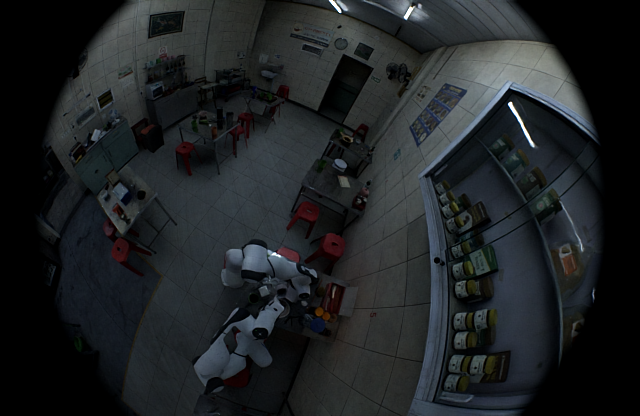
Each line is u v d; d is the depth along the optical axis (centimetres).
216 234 190.7
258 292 114.9
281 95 454.4
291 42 306.0
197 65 217.5
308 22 249.1
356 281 142.2
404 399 33.8
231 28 205.1
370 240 158.2
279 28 270.5
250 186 249.5
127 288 95.9
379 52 279.9
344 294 139.6
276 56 347.4
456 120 92.0
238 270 72.6
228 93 349.0
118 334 54.8
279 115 383.0
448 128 100.9
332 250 182.5
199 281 152.1
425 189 73.4
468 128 52.1
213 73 281.7
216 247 182.4
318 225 259.2
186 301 132.5
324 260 231.2
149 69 113.1
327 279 142.2
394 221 132.7
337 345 107.2
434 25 86.3
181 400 52.3
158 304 112.0
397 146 198.3
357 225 212.0
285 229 234.5
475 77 69.3
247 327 56.1
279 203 253.7
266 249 74.8
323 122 459.6
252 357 62.1
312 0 166.5
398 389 40.7
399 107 241.7
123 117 115.5
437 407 13.3
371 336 83.3
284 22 253.6
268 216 234.9
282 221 239.4
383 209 162.9
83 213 78.3
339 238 194.5
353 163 391.4
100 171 101.5
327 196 196.2
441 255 48.4
